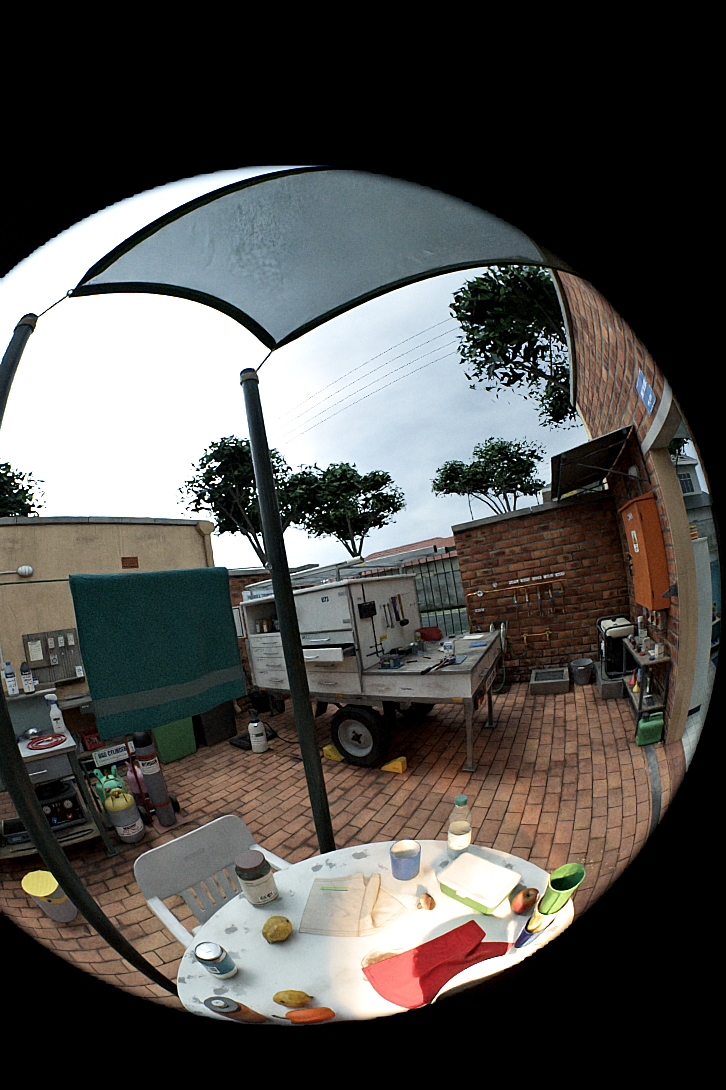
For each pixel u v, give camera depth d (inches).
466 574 157.64
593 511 107.78
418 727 123.08
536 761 72.68
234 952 16.69
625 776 43.94
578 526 114.40
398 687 89.19
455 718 122.07
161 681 26.46
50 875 37.70
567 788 54.57
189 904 29.82
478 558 152.30
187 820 80.42
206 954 13.59
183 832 74.12
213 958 13.21
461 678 76.12
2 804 73.91
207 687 29.82
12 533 111.08
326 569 109.87
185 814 83.78
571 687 111.17
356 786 89.62
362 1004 8.32
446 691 79.14
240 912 22.53
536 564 131.59
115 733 22.45
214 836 37.49
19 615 110.93
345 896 23.41
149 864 30.18
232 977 13.15
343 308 31.50
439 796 73.81
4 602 106.36
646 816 24.16
